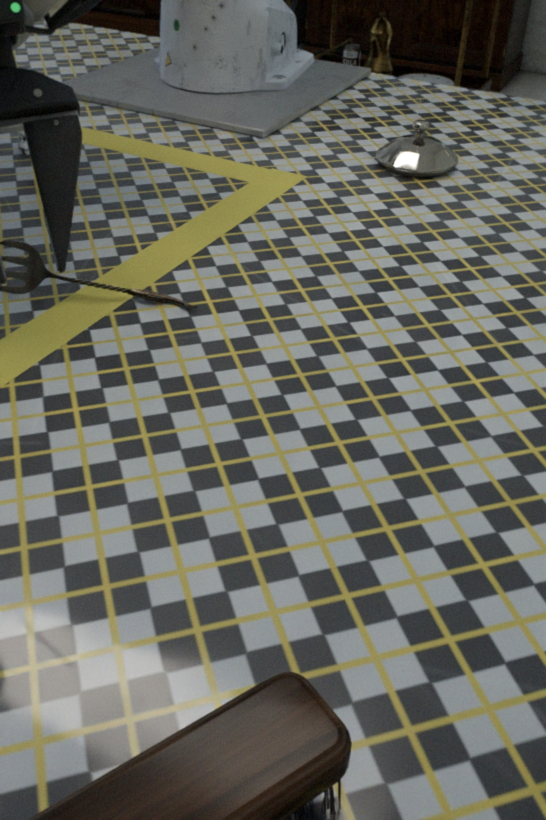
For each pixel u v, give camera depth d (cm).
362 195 75.0
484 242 67.7
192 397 49.4
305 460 45.0
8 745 31.2
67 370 51.3
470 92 102.1
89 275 61.4
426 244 67.1
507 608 37.1
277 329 55.9
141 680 33.6
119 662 34.3
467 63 400.8
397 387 50.8
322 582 38.1
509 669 34.5
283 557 39.2
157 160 80.6
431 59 407.1
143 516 41.2
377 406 49.1
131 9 467.1
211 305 58.3
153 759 26.2
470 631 36.0
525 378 51.9
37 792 29.8
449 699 33.3
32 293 59.0
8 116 56.5
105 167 78.8
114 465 44.2
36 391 49.5
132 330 55.3
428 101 98.6
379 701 33.1
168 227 68.4
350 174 79.0
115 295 59.0
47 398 48.9
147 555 39.1
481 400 49.9
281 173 78.7
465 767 31.0
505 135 89.4
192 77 95.7
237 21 92.9
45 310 57.1
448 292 60.7
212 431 46.8
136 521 40.9
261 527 40.8
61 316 56.4
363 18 411.2
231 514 41.5
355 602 37.2
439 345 54.8
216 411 48.3
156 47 115.8
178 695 33.1
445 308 58.8
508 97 100.8
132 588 37.5
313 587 37.8
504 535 40.8
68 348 53.3
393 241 67.4
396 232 68.8
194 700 33.0
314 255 65.0
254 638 35.4
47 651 34.6
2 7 47.4
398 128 90.3
